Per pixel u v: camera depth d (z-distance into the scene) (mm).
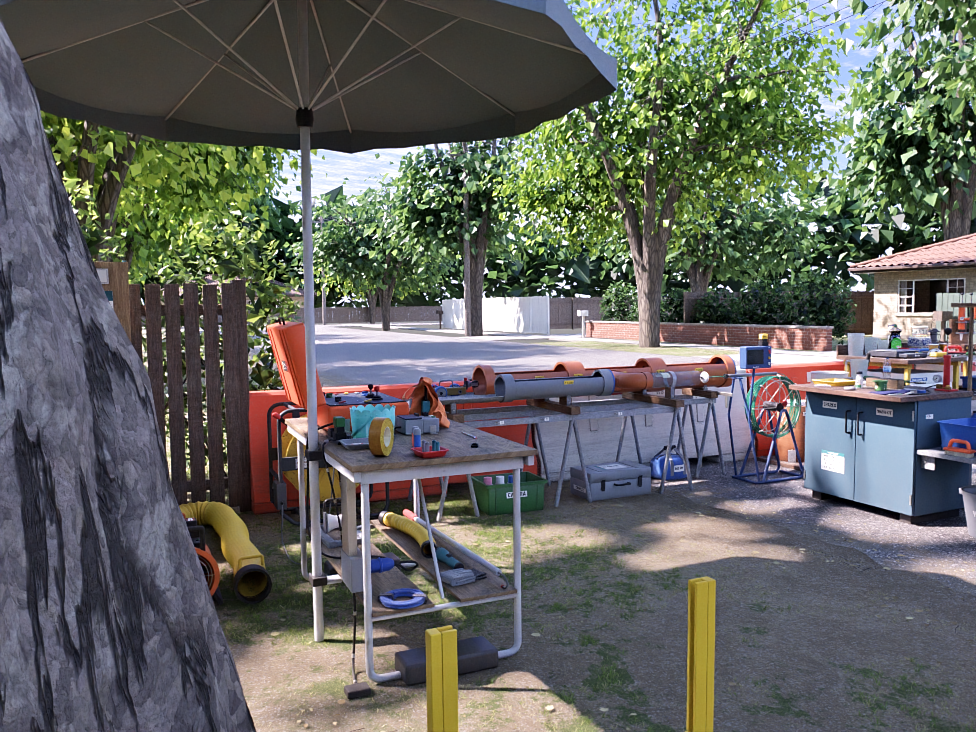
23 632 900
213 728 1157
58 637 940
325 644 3155
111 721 1003
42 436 937
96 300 1135
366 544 2795
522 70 3325
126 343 1173
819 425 5365
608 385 5442
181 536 1212
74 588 970
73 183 5690
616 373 5696
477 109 3898
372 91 3801
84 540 991
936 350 6999
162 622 1116
